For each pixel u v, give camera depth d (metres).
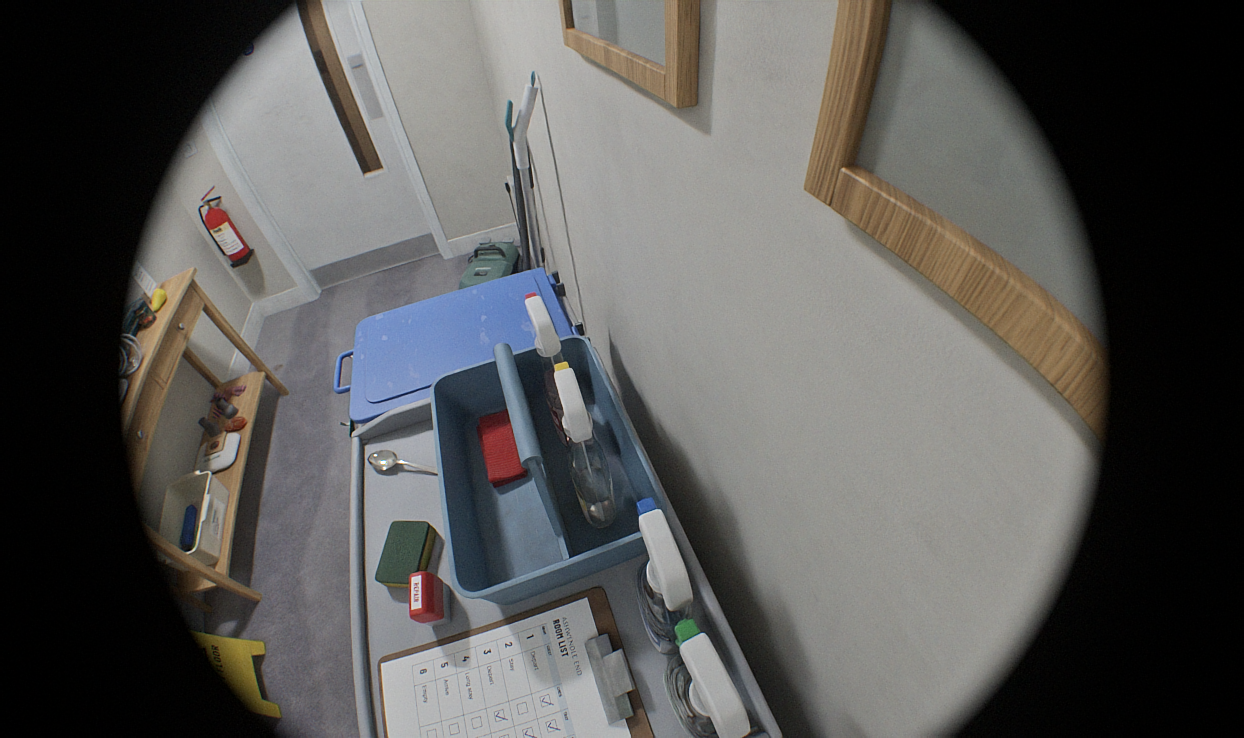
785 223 0.321
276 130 1.997
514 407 0.520
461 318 0.925
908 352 0.247
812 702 0.552
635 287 0.766
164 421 1.550
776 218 0.329
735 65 0.307
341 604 1.427
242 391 1.889
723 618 0.510
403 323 0.931
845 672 0.436
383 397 0.794
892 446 0.284
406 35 1.882
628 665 0.518
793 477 0.434
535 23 0.828
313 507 1.690
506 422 0.760
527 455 0.474
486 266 2.339
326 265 2.626
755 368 0.440
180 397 1.696
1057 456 0.170
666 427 0.872
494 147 2.438
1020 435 0.189
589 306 1.309
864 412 0.302
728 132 0.349
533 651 0.535
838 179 0.229
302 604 1.428
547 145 1.134
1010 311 0.160
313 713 1.183
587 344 0.734
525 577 0.492
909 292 0.233
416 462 0.744
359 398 0.804
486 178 2.551
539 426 0.769
